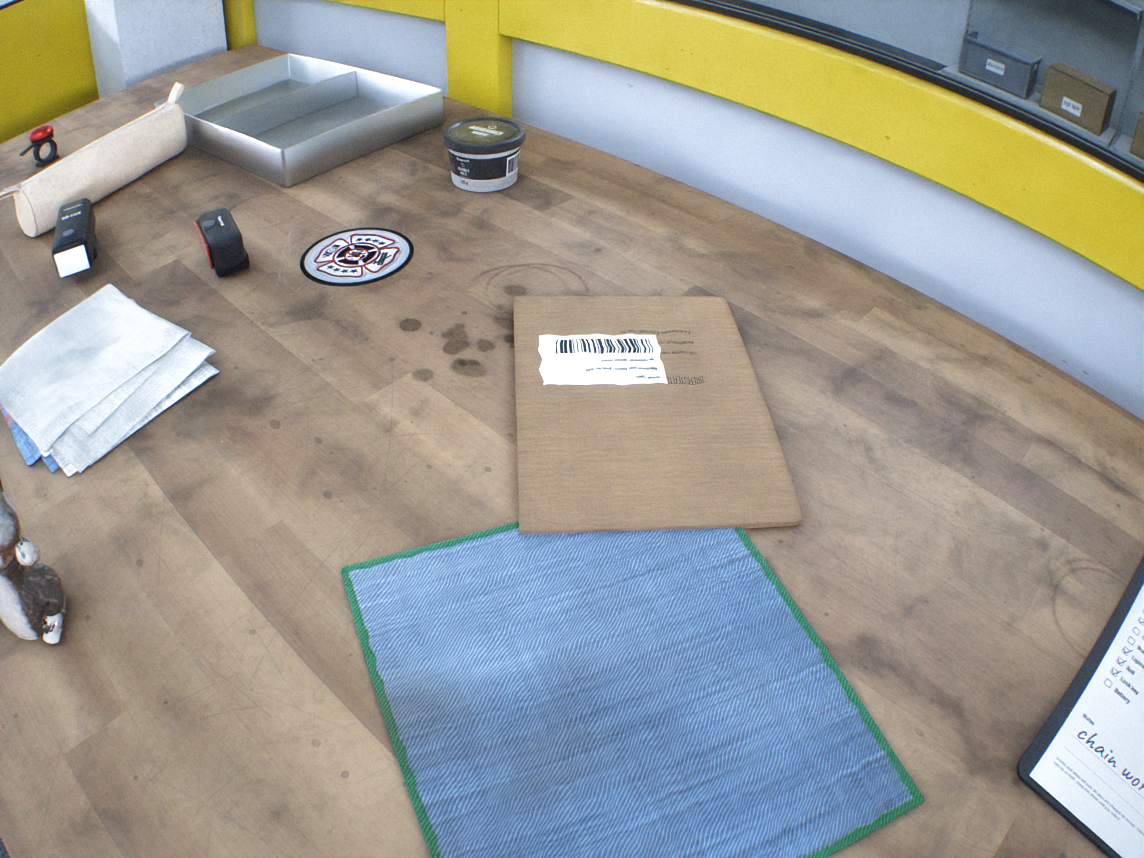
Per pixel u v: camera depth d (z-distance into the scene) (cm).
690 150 82.6
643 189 70.7
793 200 76.8
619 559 40.2
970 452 46.5
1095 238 53.4
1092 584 38.5
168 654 35.0
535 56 90.5
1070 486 44.3
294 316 55.3
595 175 72.6
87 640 35.0
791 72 66.9
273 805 29.9
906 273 71.6
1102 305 57.5
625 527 41.4
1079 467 45.6
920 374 52.1
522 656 35.9
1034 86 346.1
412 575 39.1
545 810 30.4
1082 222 53.7
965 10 361.4
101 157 68.7
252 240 63.6
